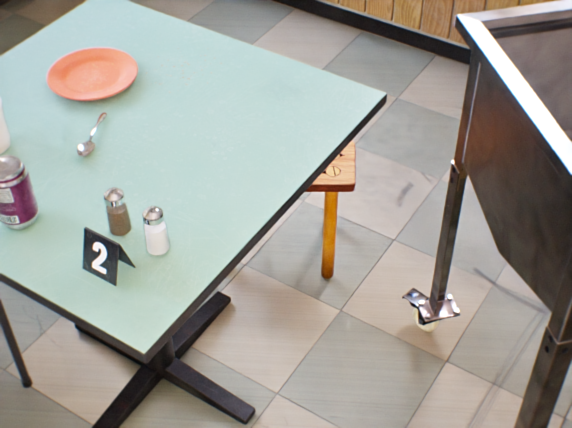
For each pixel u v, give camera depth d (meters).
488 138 1.616
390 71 3.037
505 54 1.641
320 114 1.630
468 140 1.714
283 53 3.125
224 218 1.426
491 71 1.479
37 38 1.829
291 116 1.626
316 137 1.580
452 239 1.982
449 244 1.991
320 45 3.161
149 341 1.242
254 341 2.176
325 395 2.057
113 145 1.567
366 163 2.676
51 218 1.429
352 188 2.138
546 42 1.645
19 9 3.360
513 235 1.577
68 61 1.741
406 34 3.133
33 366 2.124
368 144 2.743
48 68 1.747
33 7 3.370
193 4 3.379
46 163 1.531
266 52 1.785
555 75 1.707
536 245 1.489
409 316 2.232
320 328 2.205
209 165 1.524
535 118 1.361
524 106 1.384
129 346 1.239
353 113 1.632
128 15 1.894
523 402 1.644
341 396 2.055
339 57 3.103
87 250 1.323
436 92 2.945
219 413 2.023
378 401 2.044
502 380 2.085
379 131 2.791
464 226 2.471
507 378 2.090
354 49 3.140
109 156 1.544
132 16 1.891
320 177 2.145
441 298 2.125
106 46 1.805
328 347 2.161
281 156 1.541
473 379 2.088
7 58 1.774
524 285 2.307
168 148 1.559
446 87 2.965
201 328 2.171
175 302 1.295
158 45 1.806
